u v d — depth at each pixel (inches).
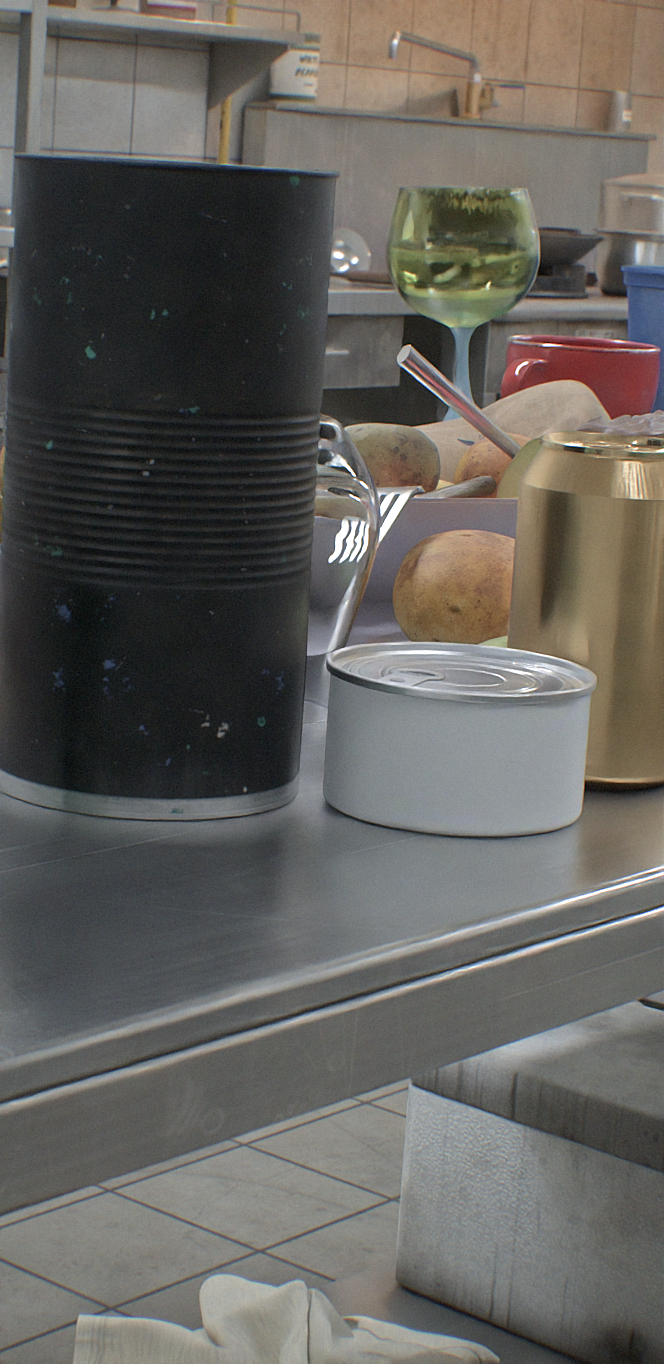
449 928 29.46
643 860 32.83
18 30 187.78
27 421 33.23
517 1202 76.42
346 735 33.96
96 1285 97.80
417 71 221.09
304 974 27.59
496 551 44.14
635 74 244.30
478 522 47.18
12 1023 25.36
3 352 184.16
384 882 31.12
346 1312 78.00
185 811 33.36
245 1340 72.63
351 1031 28.24
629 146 240.48
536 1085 75.58
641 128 246.37
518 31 230.33
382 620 48.41
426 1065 29.36
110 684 33.03
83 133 194.11
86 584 32.90
